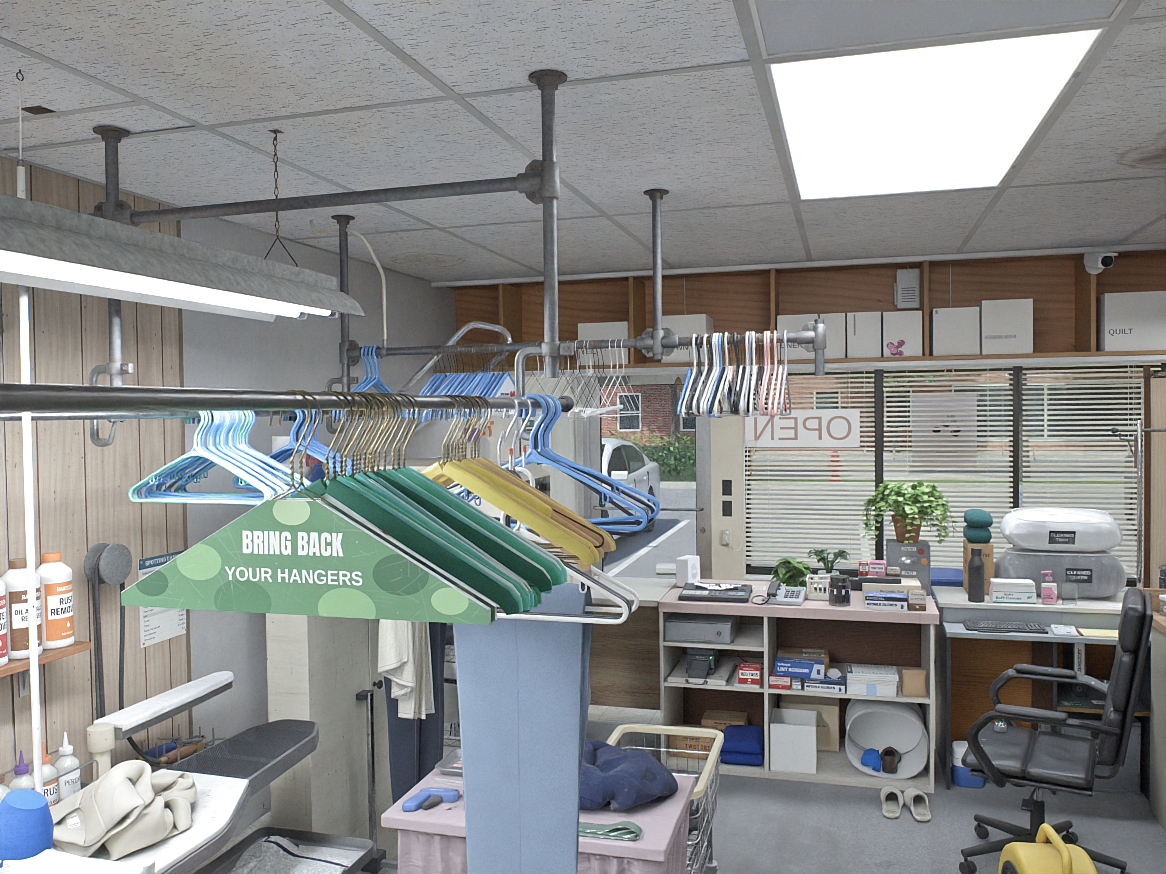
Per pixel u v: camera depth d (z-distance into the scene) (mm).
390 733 3127
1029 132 2166
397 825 2388
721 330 4442
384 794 3544
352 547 893
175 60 1646
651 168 2453
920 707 4832
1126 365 5946
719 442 6568
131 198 2638
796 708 4793
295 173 2453
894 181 2631
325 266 3627
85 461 2474
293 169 2413
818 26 1554
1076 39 1611
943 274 4158
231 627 3058
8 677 2236
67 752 2225
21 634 2168
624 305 4572
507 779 1578
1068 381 5956
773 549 6514
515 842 1578
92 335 2499
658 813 2390
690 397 2529
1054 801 4178
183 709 2572
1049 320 4041
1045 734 3706
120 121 1995
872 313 4000
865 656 4903
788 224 3227
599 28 1543
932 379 6182
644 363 4507
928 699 4295
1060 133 2170
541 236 3398
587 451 7021
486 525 1091
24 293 1678
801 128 2121
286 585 912
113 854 1927
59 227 1441
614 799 2385
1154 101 1938
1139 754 4216
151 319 2714
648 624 5203
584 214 3025
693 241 3521
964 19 1529
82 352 2466
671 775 2498
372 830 3361
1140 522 4591
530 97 1883
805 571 4758
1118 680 3215
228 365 3054
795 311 4343
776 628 5029
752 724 5079
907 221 3189
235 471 2281
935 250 3810
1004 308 3852
